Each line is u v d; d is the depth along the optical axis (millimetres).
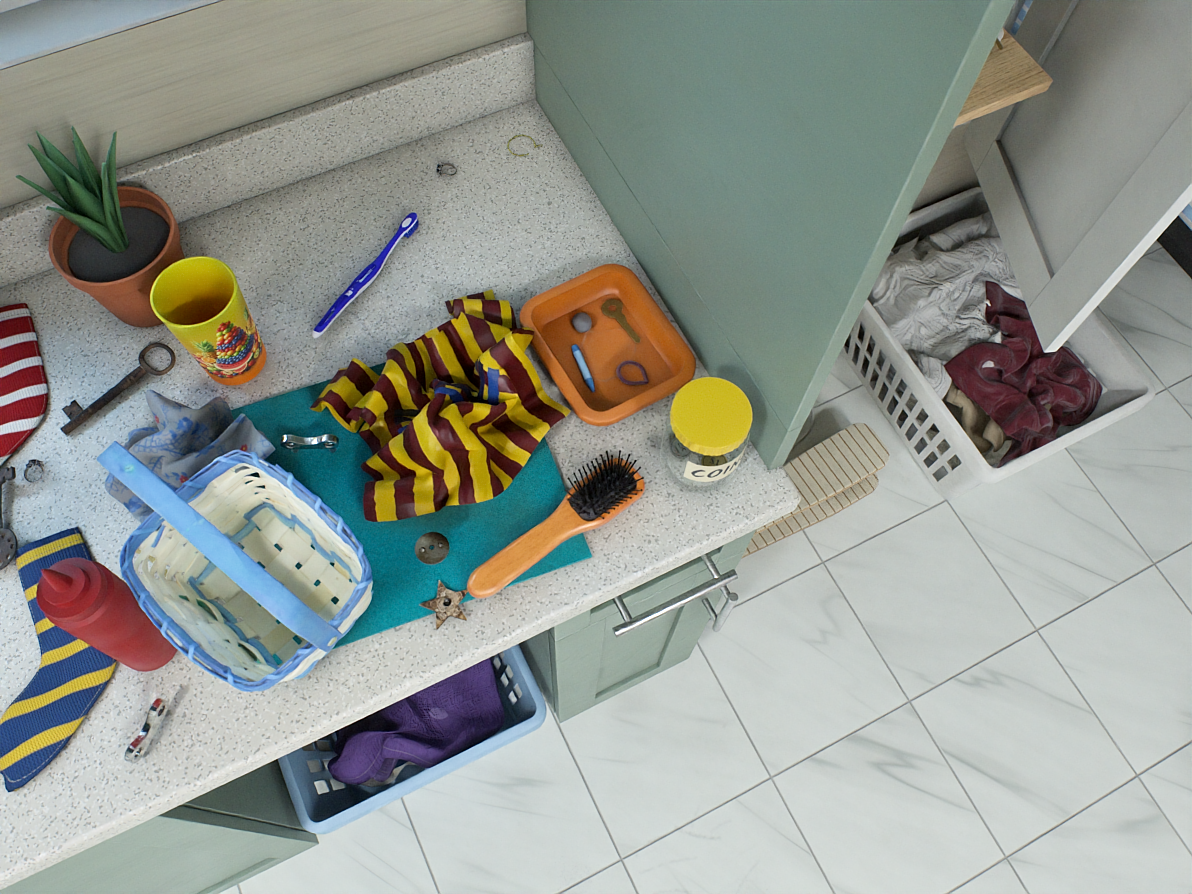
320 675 847
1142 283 2178
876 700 1746
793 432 873
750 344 862
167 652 831
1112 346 1796
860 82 559
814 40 584
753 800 1665
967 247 1805
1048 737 1724
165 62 907
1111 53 1051
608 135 978
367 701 839
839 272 669
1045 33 1160
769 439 911
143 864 1106
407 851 1615
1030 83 1123
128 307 951
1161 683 1772
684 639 1476
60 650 842
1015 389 1747
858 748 1708
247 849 1281
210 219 1066
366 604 833
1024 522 1909
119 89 908
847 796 1671
